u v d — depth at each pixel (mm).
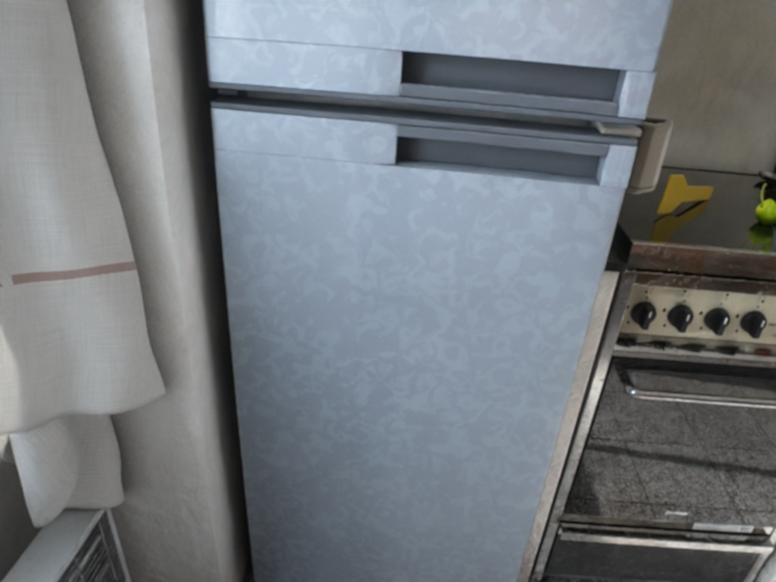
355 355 909
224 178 797
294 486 1075
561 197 746
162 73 693
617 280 939
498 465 984
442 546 1102
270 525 1141
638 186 778
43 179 636
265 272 859
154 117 703
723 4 1186
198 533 1079
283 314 891
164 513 1056
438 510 1055
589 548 1232
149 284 815
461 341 871
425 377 912
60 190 650
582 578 1309
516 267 802
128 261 748
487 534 1071
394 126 732
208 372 963
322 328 893
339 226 806
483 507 1037
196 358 900
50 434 756
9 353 676
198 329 896
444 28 666
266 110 742
